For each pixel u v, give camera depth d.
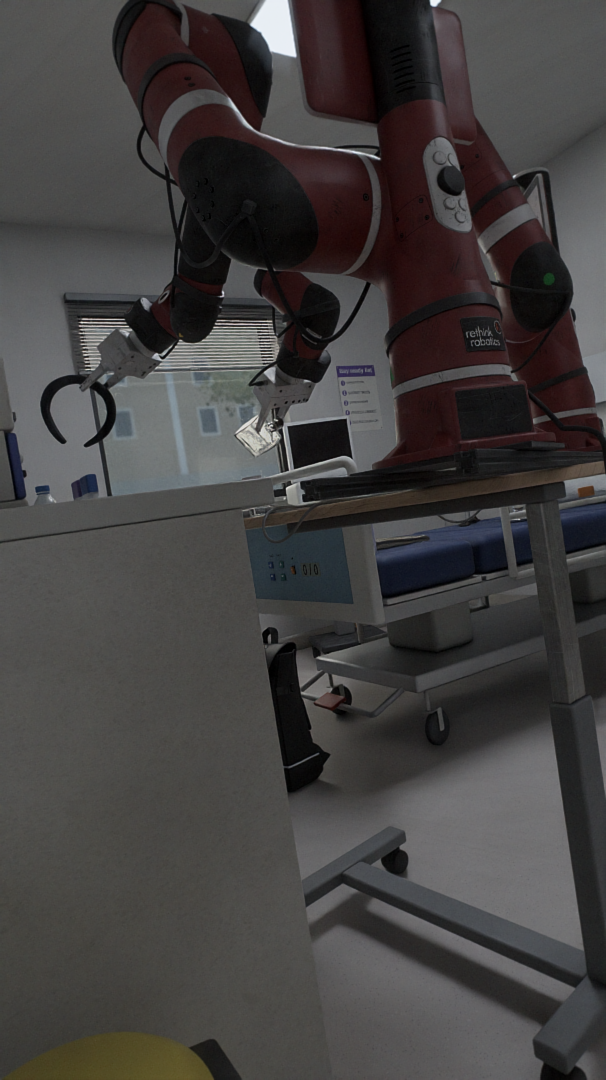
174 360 3.967
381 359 4.776
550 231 1.342
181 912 0.795
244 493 0.861
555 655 0.985
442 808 1.834
